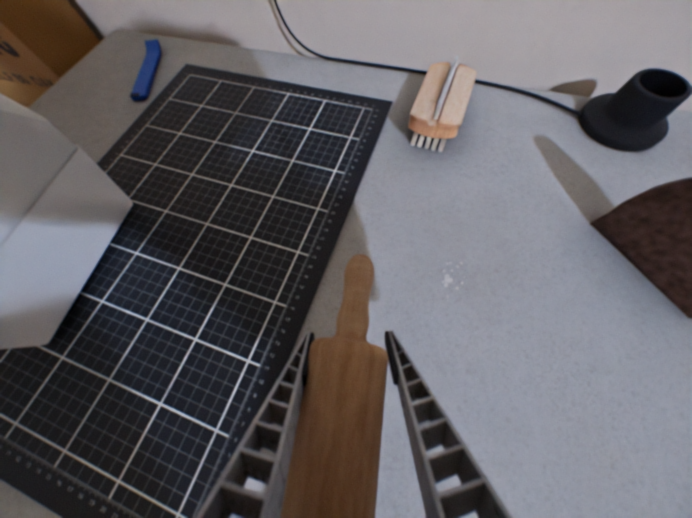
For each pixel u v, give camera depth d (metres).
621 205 0.197
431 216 0.235
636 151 0.250
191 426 0.178
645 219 0.187
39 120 0.166
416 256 0.221
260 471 0.082
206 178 0.264
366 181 0.255
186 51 0.360
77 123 0.313
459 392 0.180
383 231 0.232
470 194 0.242
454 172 0.253
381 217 0.238
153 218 0.249
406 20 0.298
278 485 0.076
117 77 0.345
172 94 0.320
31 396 0.192
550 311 0.197
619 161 0.247
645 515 0.150
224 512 0.074
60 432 0.182
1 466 0.176
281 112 0.296
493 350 0.189
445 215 0.235
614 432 0.166
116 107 0.321
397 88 0.305
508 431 0.170
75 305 0.218
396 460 0.167
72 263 0.206
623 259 0.210
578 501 0.154
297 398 0.105
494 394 0.178
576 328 0.192
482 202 0.238
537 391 0.177
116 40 0.381
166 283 0.221
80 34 0.401
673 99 0.218
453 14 0.280
